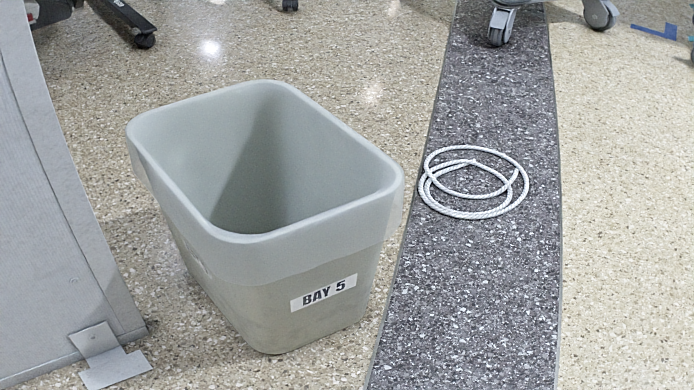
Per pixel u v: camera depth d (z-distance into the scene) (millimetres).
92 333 1039
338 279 989
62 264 905
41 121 723
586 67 1867
